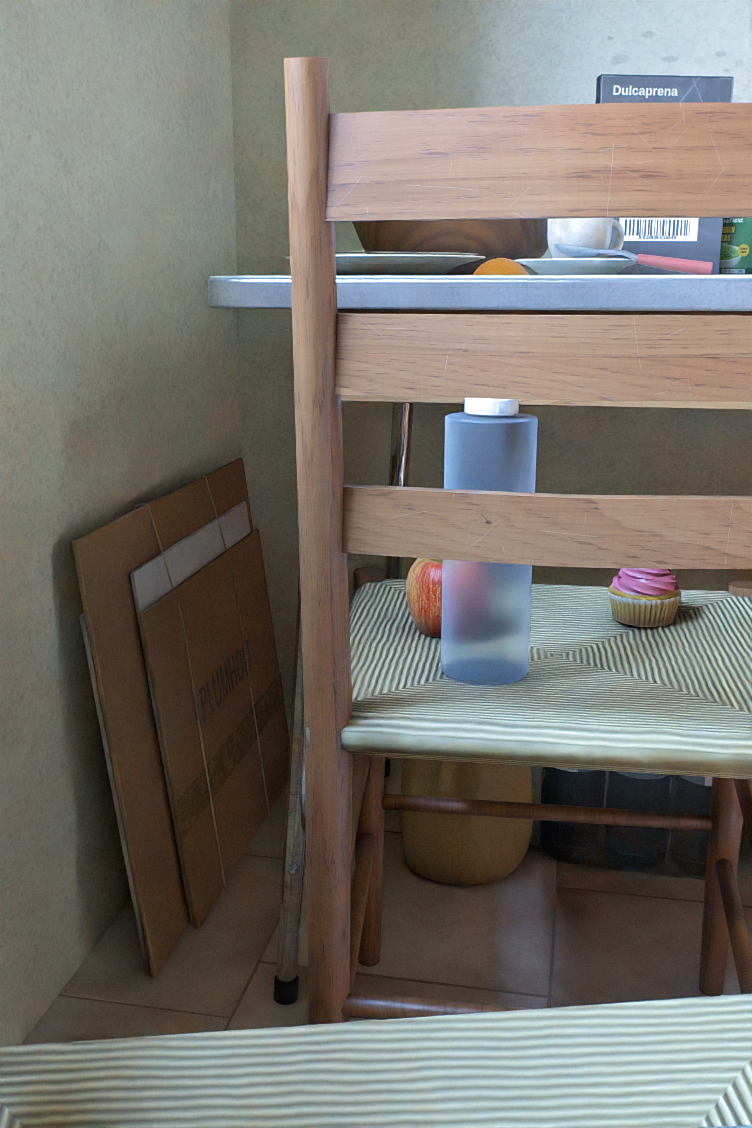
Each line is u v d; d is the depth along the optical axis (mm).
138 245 1307
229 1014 1161
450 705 801
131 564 1230
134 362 1312
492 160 623
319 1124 403
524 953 1268
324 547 727
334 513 722
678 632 975
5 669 1048
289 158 648
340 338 686
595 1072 429
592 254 978
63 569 1156
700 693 829
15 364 1039
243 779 1491
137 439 1332
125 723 1186
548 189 619
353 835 937
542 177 619
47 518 1116
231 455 1692
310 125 635
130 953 1266
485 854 1385
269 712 1621
